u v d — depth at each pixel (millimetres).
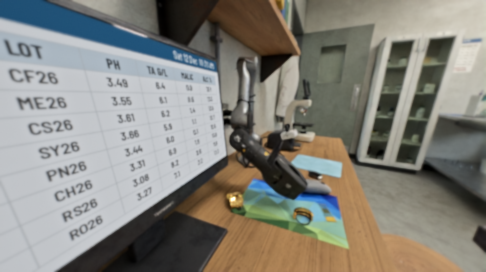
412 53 2036
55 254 167
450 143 2343
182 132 328
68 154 175
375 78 2319
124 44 225
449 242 1255
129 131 233
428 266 618
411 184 2091
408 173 2385
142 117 250
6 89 139
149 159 262
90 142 192
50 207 163
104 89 204
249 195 544
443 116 2065
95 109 196
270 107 1558
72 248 178
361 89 2475
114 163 215
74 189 179
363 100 2658
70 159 176
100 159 201
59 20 167
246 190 572
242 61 573
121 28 222
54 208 166
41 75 156
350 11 2474
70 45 175
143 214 255
